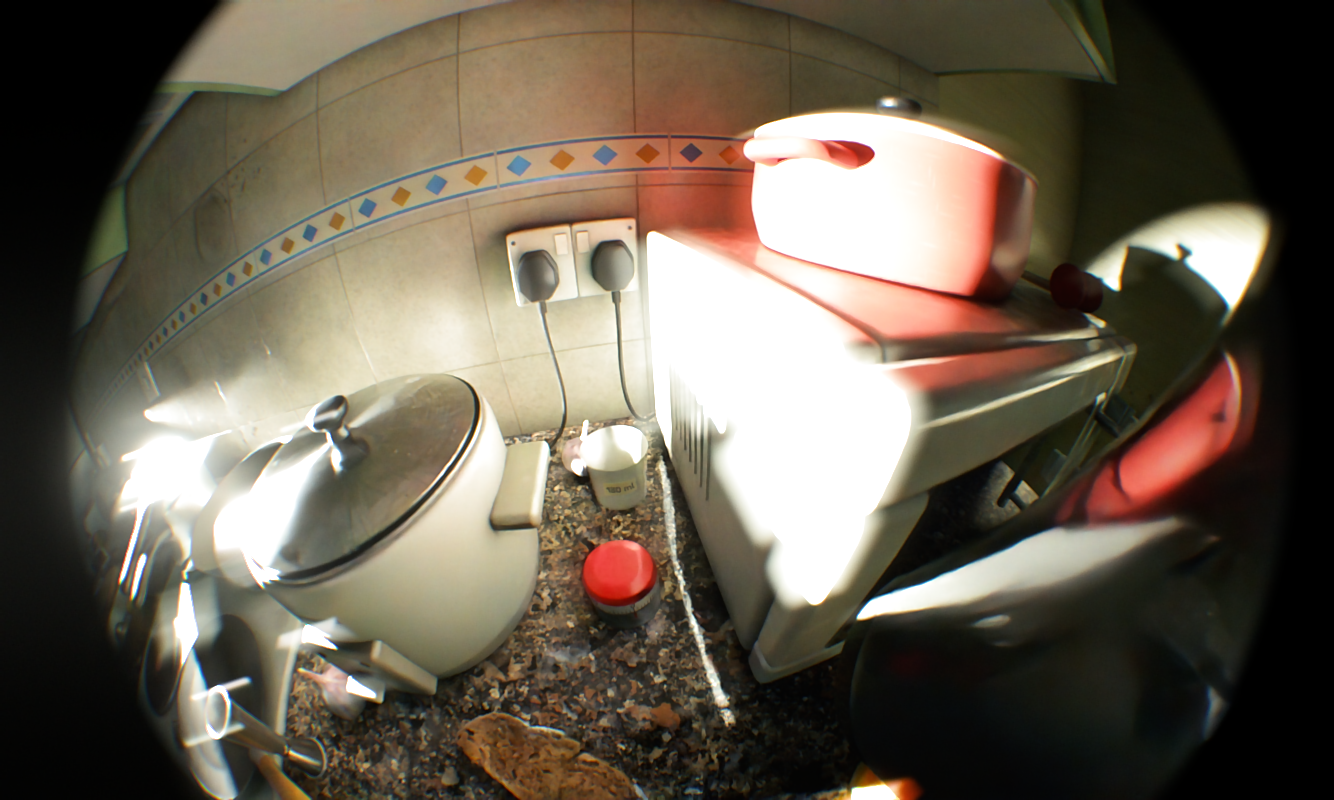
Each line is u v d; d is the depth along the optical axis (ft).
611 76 0.932
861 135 0.458
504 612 0.762
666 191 1.248
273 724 0.312
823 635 0.557
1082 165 1.509
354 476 0.537
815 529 0.404
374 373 1.270
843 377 0.348
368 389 0.864
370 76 0.599
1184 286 0.825
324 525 0.441
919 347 0.364
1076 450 0.660
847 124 0.459
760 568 0.606
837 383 0.352
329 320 1.064
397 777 0.410
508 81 0.838
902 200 0.475
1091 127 1.166
